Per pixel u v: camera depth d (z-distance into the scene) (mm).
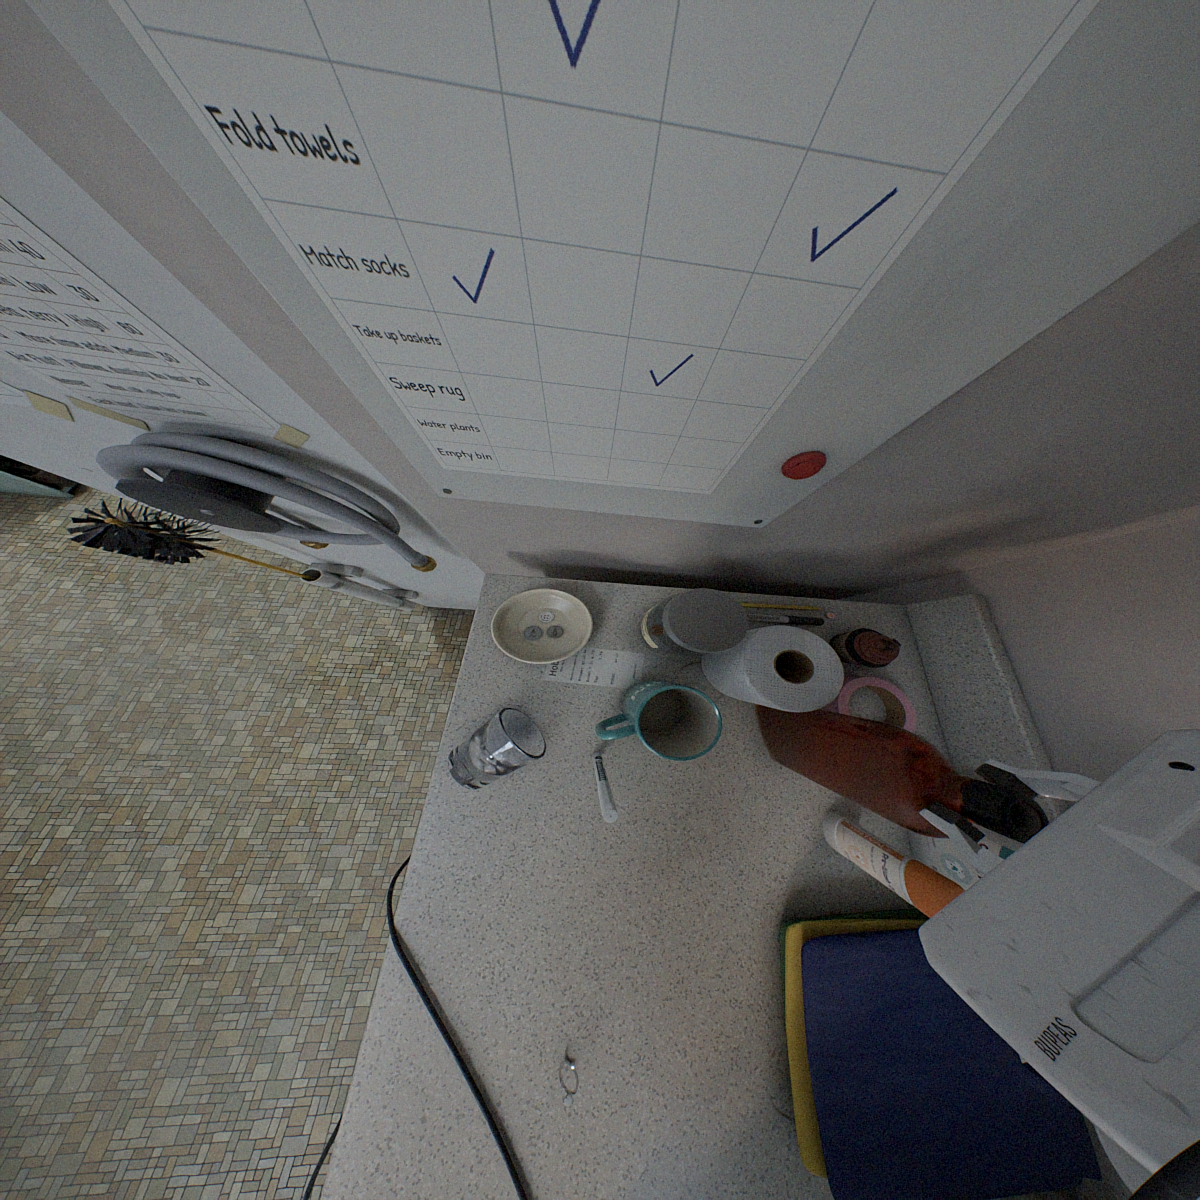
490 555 447
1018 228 93
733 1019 272
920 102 74
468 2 65
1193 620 249
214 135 84
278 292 121
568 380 152
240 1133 713
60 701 968
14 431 272
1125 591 282
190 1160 693
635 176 87
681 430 181
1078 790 154
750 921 298
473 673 352
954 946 129
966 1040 258
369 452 227
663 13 65
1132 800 91
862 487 237
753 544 357
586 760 333
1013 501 245
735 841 321
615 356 139
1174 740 146
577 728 343
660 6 65
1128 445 182
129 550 365
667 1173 237
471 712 337
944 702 388
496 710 341
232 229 103
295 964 820
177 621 1087
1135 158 80
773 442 187
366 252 107
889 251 100
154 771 932
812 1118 237
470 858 292
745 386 150
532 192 91
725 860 314
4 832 849
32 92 83
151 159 93
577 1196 228
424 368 150
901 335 125
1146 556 274
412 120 80
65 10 68
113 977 777
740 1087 257
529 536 369
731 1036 268
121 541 350
